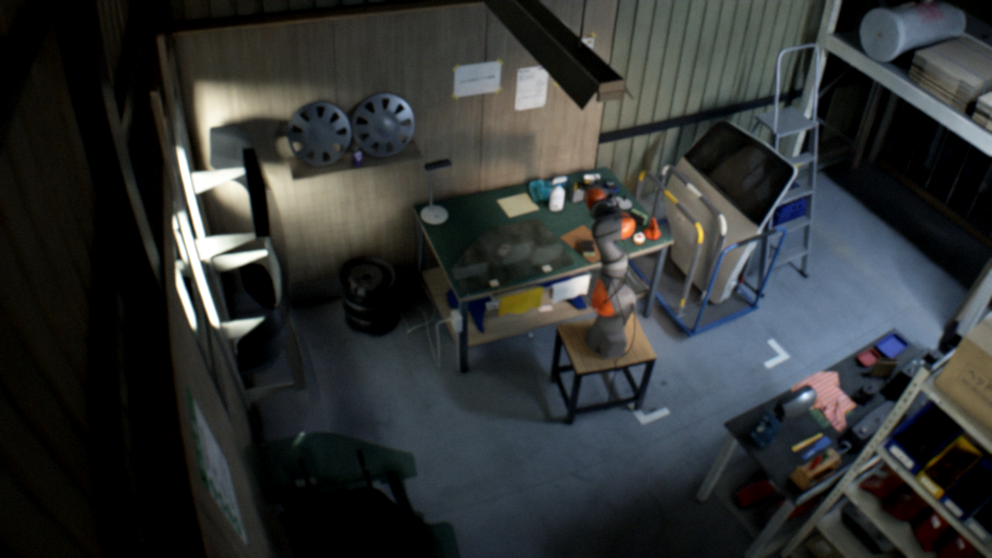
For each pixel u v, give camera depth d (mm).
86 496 808
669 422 3780
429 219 4235
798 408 2787
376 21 3801
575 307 4402
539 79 4486
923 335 4494
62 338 1017
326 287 4317
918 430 2395
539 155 4736
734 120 5816
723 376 4159
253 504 1988
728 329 4573
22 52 1052
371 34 3815
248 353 2243
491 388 3906
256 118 3649
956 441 2234
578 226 4391
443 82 4157
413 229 4475
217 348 2609
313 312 4226
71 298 1153
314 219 4077
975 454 2135
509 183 4709
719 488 3153
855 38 5498
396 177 4254
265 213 2721
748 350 4388
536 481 3292
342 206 4141
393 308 4212
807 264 5099
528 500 3161
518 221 4367
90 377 1100
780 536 2830
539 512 3092
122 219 1574
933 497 2049
